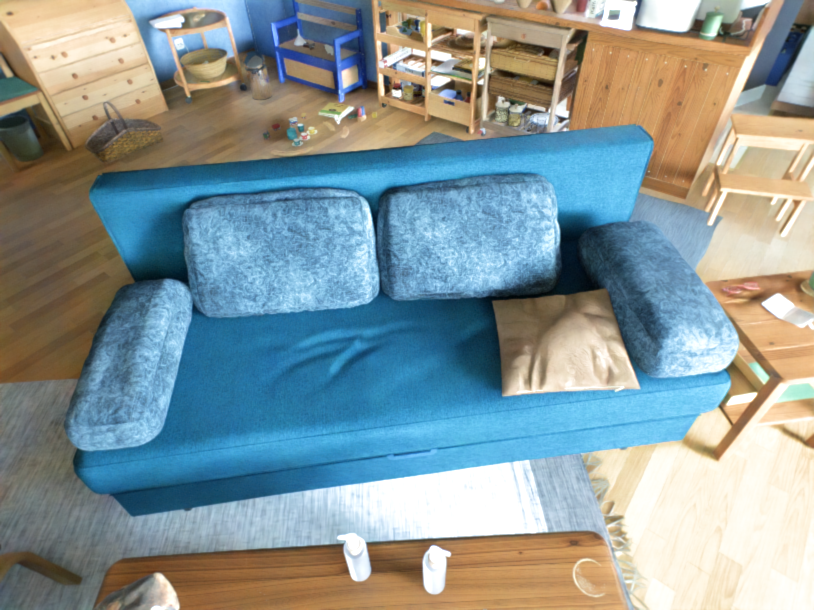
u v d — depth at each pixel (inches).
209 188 71.03
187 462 59.81
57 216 125.80
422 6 134.88
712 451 76.21
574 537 50.83
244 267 70.06
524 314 67.54
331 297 71.56
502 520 69.62
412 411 62.00
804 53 143.19
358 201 71.17
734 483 72.69
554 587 47.74
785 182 108.38
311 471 68.72
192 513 71.77
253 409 62.94
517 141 76.25
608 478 73.48
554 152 74.21
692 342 59.66
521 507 70.81
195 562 50.35
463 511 70.65
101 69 147.73
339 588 48.23
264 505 72.19
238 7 189.99
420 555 50.05
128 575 49.77
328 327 72.34
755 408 66.22
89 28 142.19
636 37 109.23
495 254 71.76
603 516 69.92
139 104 159.80
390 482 73.96
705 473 73.83
